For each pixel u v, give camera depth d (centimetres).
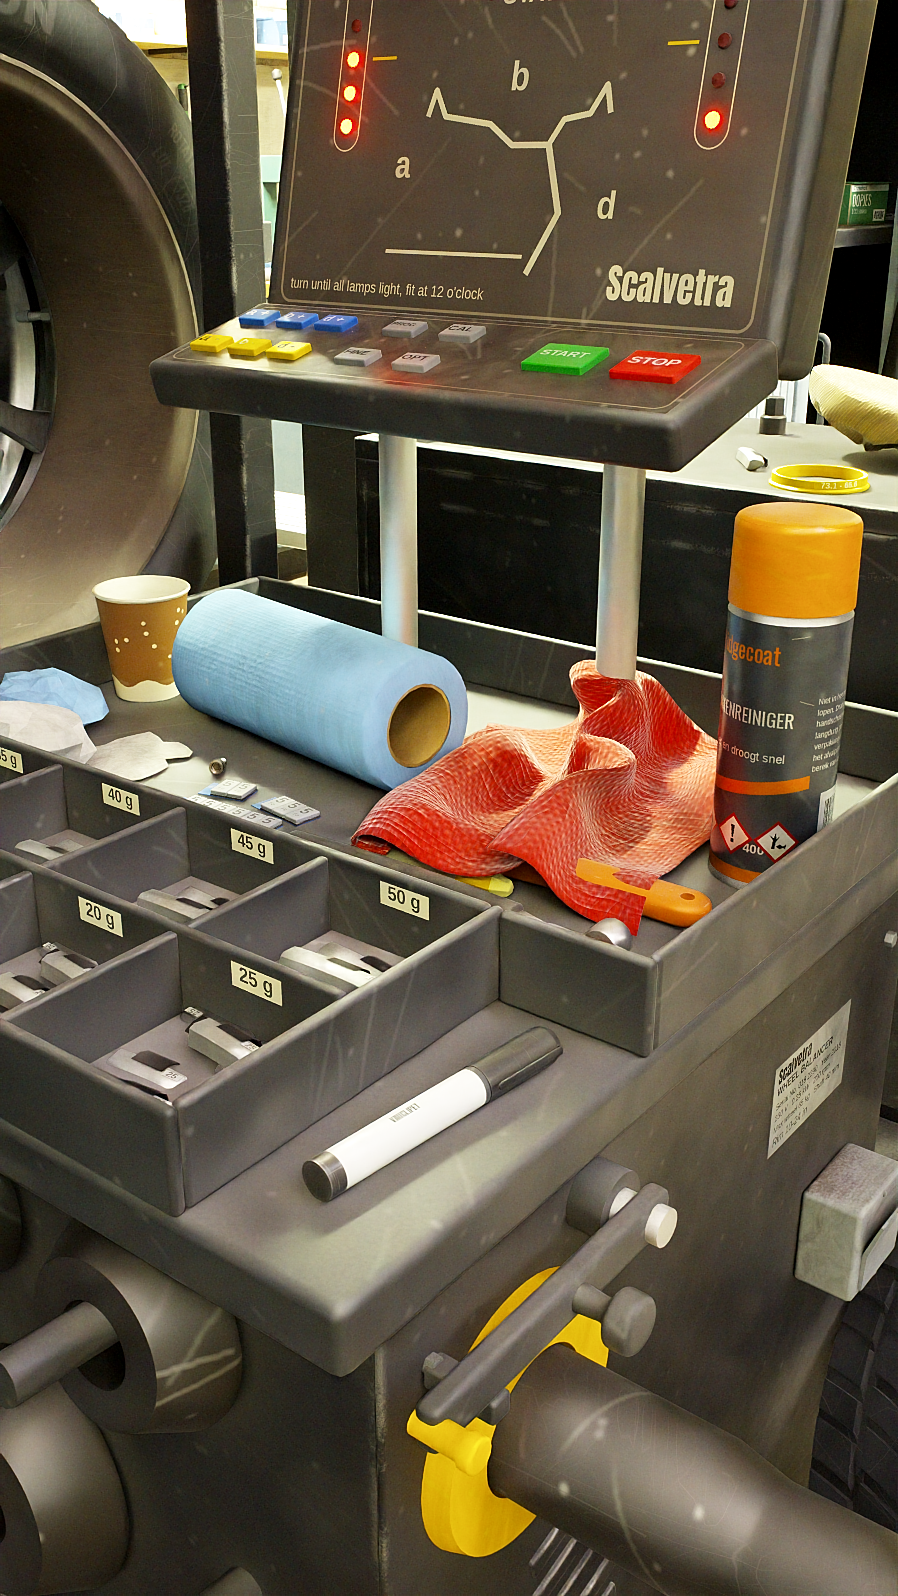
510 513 121.8
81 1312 62.2
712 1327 86.2
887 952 95.1
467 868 81.5
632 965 65.2
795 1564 57.6
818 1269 93.9
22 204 130.6
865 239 220.4
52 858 80.8
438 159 93.5
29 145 122.8
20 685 102.3
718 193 82.8
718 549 111.2
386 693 90.6
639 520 92.5
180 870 81.6
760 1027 80.9
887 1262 107.0
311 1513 64.3
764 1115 84.6
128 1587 77.4
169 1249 57.1
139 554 134.9
